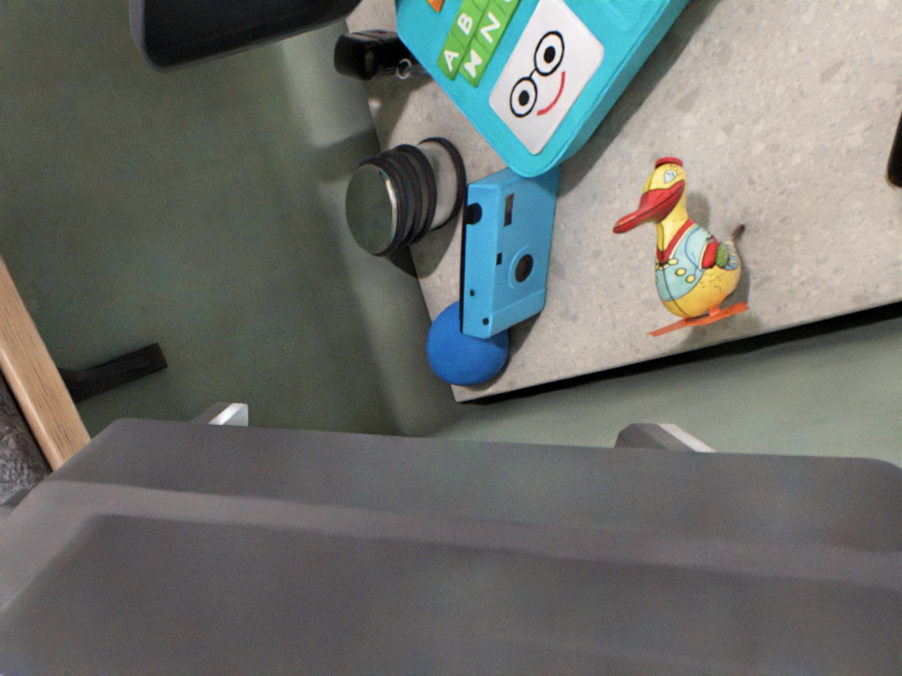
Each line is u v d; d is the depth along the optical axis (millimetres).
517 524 65
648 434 126
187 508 71
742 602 57
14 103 524
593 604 57
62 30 533
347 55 563
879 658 51
